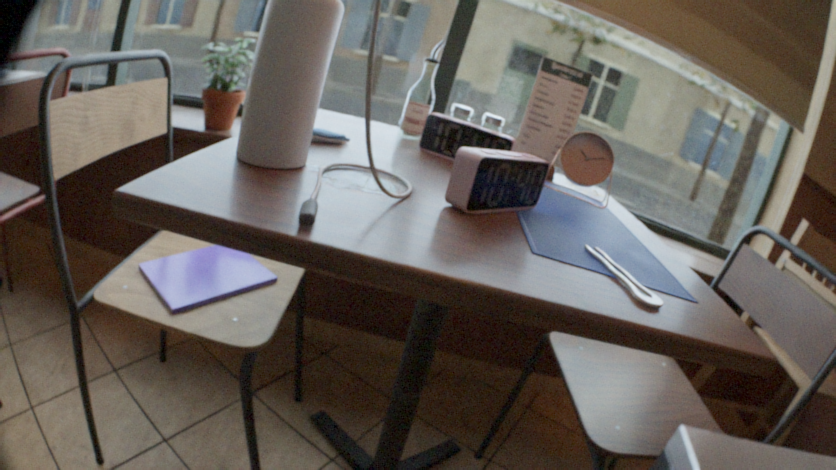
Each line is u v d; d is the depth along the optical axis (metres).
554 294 0.376
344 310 1.374
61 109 0.433
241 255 0.824
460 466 1.117
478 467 1.130
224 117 0.994
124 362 0.991
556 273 0.422
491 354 1.446
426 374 0.797
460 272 0.359
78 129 0.493
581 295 0.392
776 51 1.025
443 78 1.198
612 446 0.657
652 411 0.774
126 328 1.106
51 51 0.578
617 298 0.412
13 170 1.100
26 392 0.716
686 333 0.387
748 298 0.858
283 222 0.346
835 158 1.142
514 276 0.385
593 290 0.412
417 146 0.801
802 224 0.952
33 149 1.077
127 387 0.926
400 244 0.374
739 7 0.978
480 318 1.388
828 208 1.221
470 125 0.734
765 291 0.816
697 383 1.227
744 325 0.467
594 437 0.667
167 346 1.123
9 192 0.697
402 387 0.798
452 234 0.432
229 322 0.651
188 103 1.190
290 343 1.352
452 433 1.224
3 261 1.036
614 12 1.020
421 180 0.584
